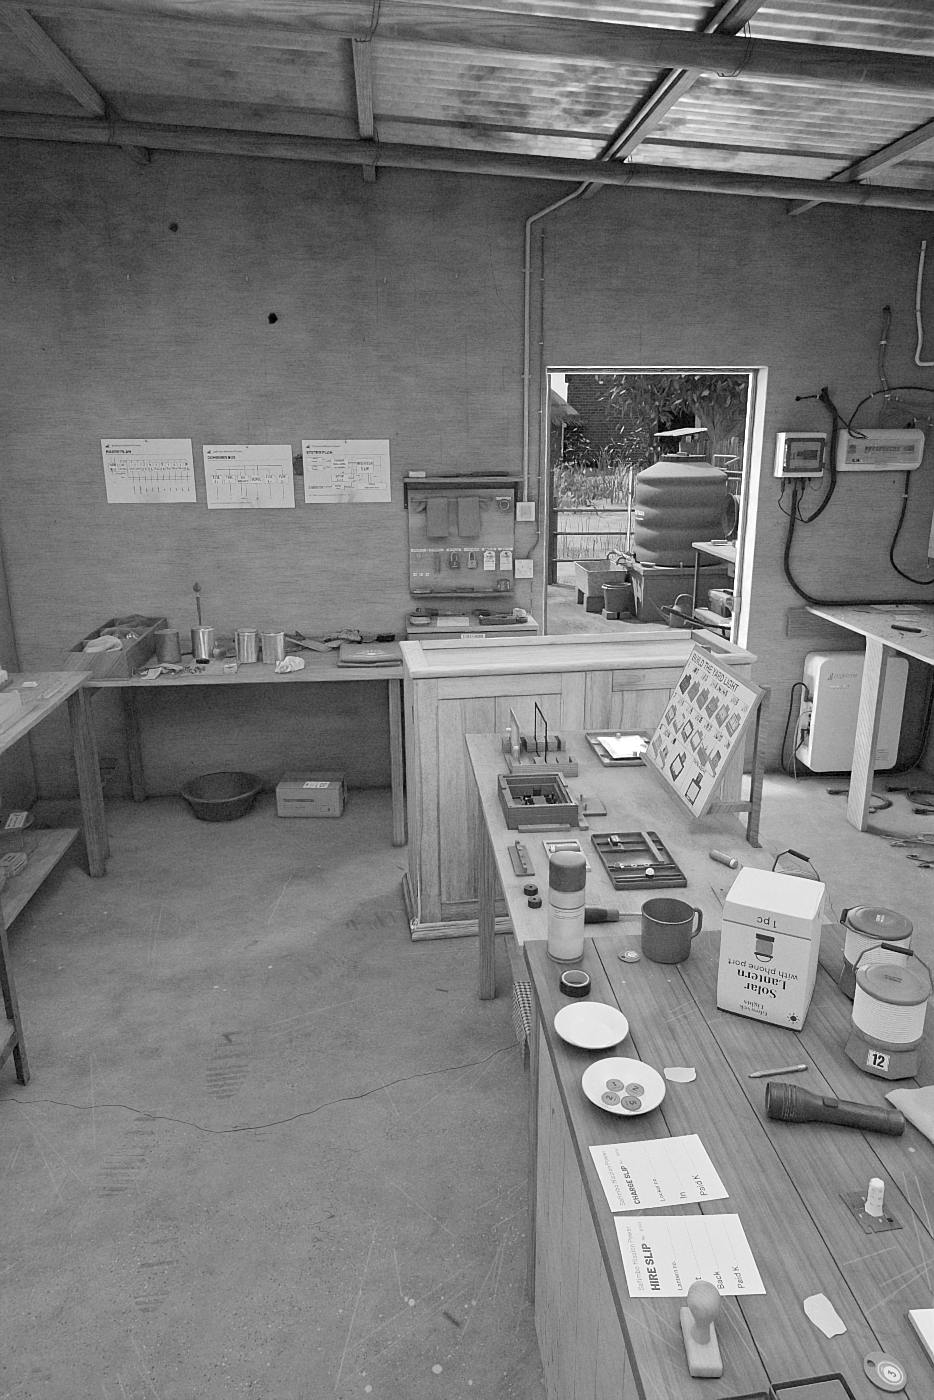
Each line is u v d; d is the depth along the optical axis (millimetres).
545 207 4065
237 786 4564
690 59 2356
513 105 3154
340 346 4146
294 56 2803
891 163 3351
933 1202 1052
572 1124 1176
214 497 4272
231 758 4633
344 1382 1780
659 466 8728
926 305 4330
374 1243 2085
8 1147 2369
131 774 4526
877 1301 933
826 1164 1107
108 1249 2072
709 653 2257
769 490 4505
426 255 4074
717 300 4238
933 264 4281
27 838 3681
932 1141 1128
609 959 1539
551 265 4133
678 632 3615
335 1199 2205
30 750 4516
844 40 2512
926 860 3899
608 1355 1129
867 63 2387
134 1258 2050
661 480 8567
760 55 2359
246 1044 2764
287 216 3981
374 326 4136
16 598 4321
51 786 4589
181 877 3800
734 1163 1110
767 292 4249
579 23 2303
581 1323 1305
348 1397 1752
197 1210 2175
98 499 4232
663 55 2346
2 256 3924
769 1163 1109
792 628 4682
